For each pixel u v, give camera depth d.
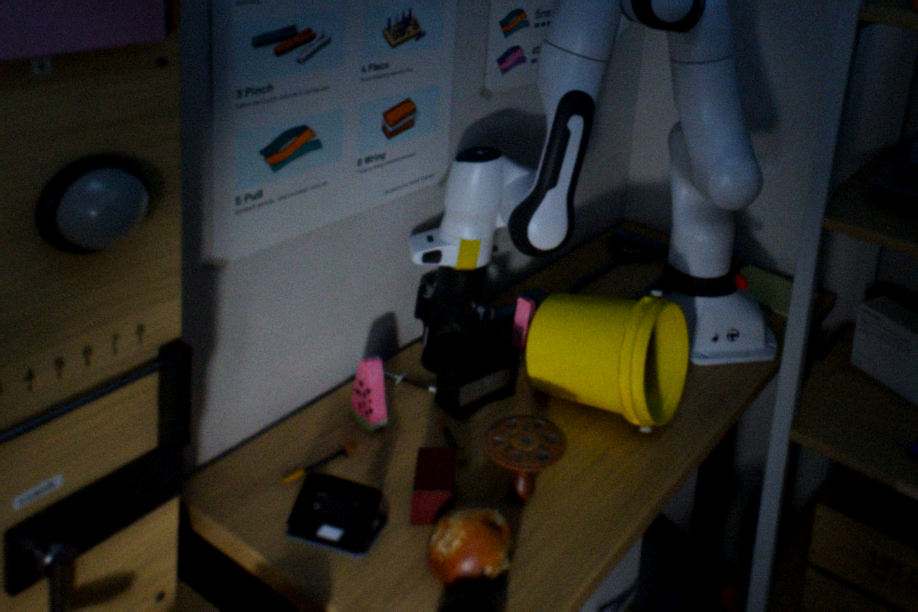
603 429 1.350
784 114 1.854
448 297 1.455
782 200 1.889
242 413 1.265
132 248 0.914
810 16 1.790
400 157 1.405
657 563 1.998
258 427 1.295
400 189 1.422
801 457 1.969
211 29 1.085
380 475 1.219
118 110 0.869
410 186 1.440
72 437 0.912
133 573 1.011
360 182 1.344
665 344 1.418
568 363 1.322
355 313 1.407
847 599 1.508
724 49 1.437
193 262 1.140
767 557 1.517
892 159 1.659
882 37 1.721
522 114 1.668
